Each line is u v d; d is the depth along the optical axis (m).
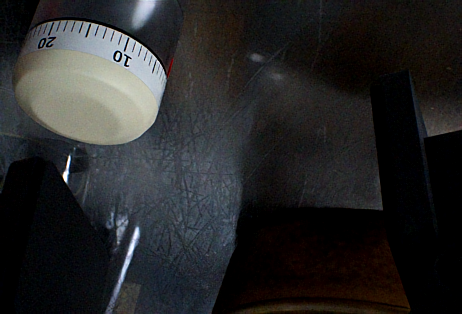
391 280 0.541
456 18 0.418
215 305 0.618
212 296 0.733
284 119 0.511
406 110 0.166
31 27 0.427
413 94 0.172
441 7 0.414
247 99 0.502
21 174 0.188
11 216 0.180
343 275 0.548
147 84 0.416
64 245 0.190
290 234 0.583
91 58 0.404
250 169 0.562
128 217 0.647
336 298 0.537
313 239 0.571
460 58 0.440
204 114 0.522
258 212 0.604
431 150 0.169
